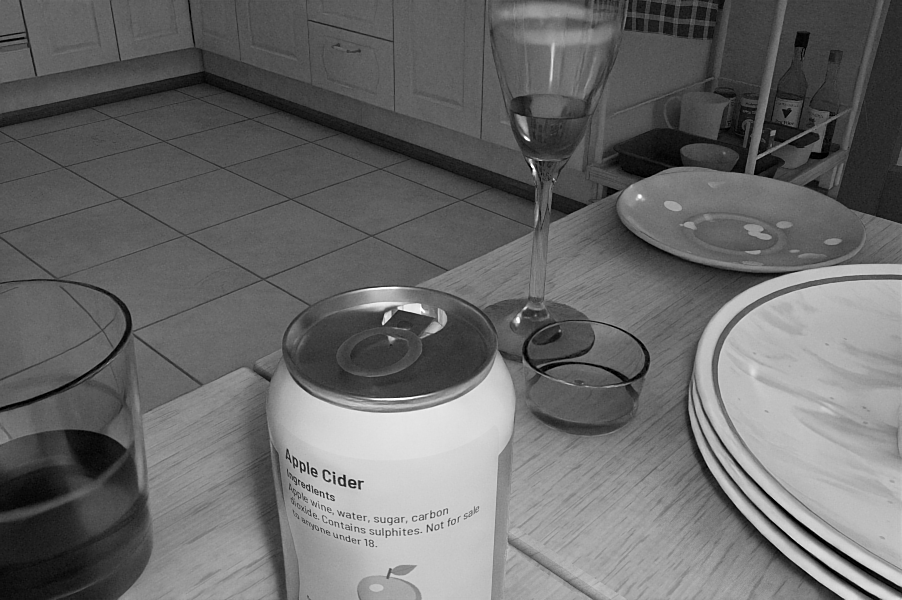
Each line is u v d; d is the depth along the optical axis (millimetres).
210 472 352
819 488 308
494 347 222
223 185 2552
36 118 3046
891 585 274
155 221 2330
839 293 424
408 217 2375
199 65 3441
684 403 398
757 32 2419
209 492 342
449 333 233
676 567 312
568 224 566
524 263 517
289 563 248
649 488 348
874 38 2172
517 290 488
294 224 2326
